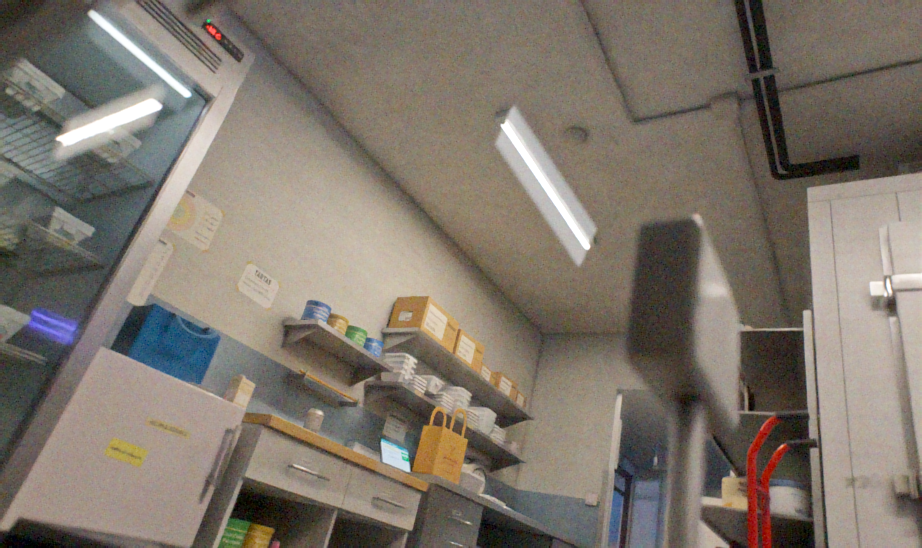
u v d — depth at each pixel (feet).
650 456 27.578
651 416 22.286
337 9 8.723
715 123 9.025
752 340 8.097
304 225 10.154
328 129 10.805
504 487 15.129
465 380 13.160
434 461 9.486
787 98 8.333
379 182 11.897
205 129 6.230
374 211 11.705
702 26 7.648
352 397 10.261
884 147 8.721
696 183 10.313
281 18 9.116
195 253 8.404
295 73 10.128
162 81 6.342
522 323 16.615
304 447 7.208
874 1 6.905
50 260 6.386
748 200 10.398
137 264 5.525
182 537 6.029
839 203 7.958
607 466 14.660
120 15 5.587
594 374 16.119
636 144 9.803
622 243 12.473
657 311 1.747
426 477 9.338
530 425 16.317
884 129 8.441
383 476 8.356
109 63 6.276
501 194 11.898
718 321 1.941
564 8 7.867
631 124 9.434
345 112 10.740
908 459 6.189
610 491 14.620
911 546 5.851
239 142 9.166
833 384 6.896
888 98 7.986
